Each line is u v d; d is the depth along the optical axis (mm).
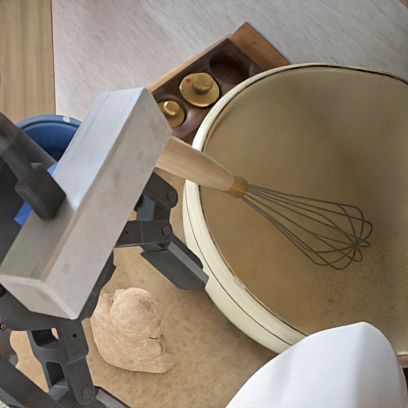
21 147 259
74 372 300
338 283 545
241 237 552
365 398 293
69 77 963
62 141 507
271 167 551
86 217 217
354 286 540
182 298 541
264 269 546
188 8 675
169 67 759
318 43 570
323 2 541
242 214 555
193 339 530
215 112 453
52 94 658
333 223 541
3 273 220
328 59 572
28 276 211
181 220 565
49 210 216
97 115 237
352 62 554
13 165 202
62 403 302
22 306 285
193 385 518
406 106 487
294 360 359
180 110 576
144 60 791
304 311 534
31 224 225
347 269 548
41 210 215
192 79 583
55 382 317
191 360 524
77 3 833
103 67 873
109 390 511
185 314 537
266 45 612
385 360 306
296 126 526
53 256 210
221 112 453
